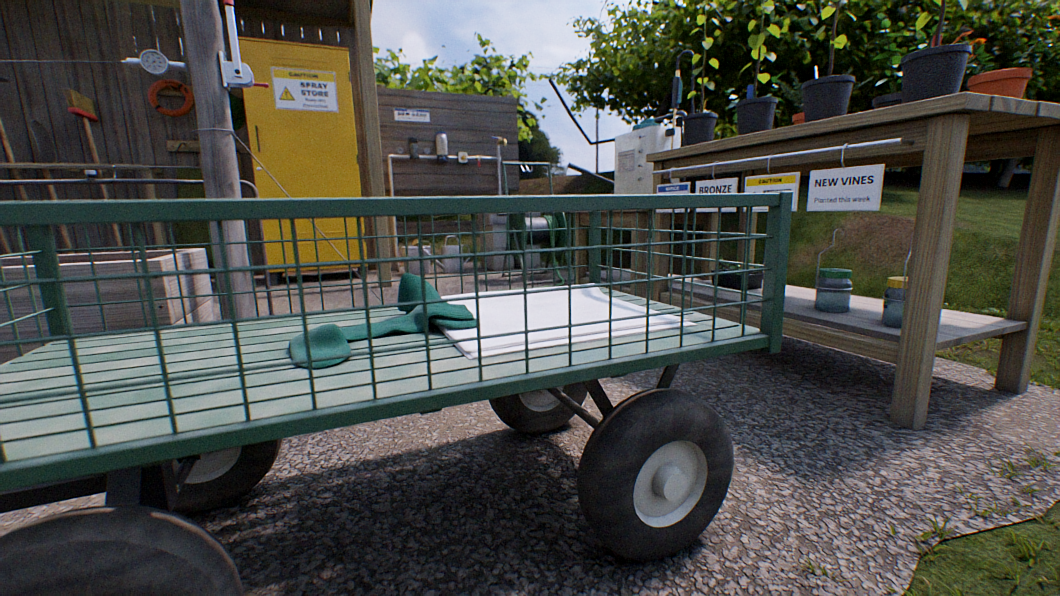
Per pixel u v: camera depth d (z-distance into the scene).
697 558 0.678
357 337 0.681
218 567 0.452
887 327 1.169
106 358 0.626
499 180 4.336
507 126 4.364
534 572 0.660
